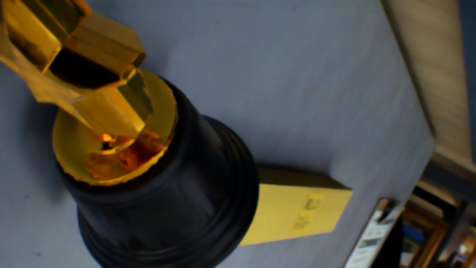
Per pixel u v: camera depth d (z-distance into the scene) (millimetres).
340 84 600
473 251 2812
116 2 288
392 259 2301
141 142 248
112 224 262
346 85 617
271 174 513
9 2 186
